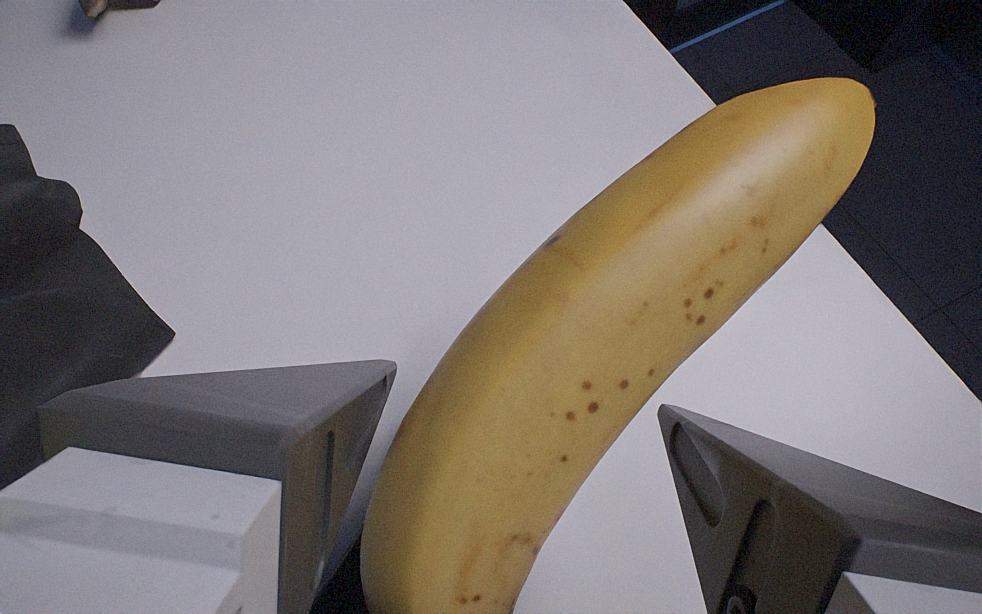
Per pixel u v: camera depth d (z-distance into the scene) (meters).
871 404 0.164
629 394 0.091
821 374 0.168
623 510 0.157
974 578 0.052
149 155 0.225
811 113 0.092
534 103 0.220
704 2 1.151
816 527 0.057
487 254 0.194
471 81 0.227
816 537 0.057
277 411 0.061
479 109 0.221
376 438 0.171
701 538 0.083
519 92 0.223
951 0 1.038
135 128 0.232
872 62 1.151
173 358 0.188
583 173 0.205
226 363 0.186
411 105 0.225
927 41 1.149
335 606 0.135
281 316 0.191
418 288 0.191
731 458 0.078
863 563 0.052
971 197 1.031
